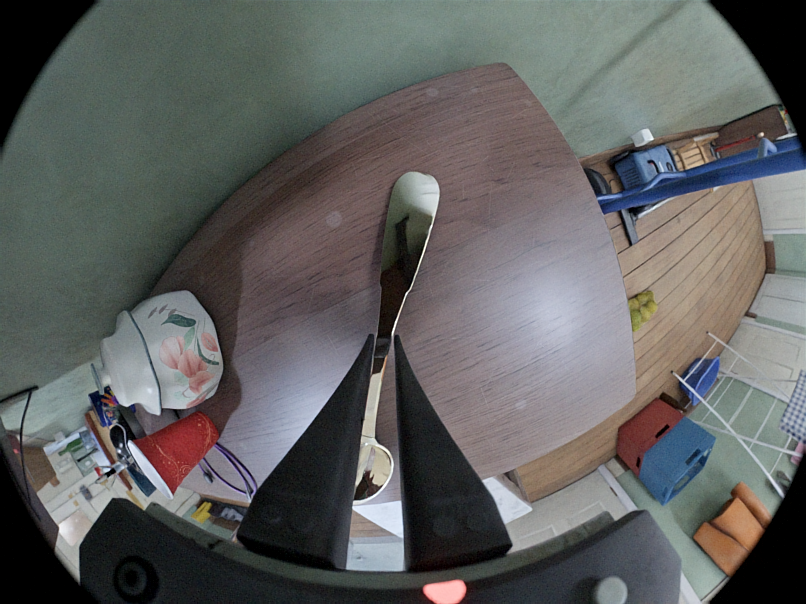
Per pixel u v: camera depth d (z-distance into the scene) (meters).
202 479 0.248
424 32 0.092
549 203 0.138
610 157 0.694
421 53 0.114
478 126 0.135
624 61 0.104
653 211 0.747
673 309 0.798
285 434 0.191
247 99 0.095
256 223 0.163
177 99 0.059
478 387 0.163
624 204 0.303
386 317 0.142
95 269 0.097
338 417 0.062
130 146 0.057
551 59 0.129
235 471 0.219
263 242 0.165
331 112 0.151
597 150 0.587
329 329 0.168
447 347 0.161
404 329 0.162
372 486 0.173
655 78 0.117
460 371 0.162
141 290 0.194
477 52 0.121
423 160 0.144
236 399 0.193
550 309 0.149
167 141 0.079
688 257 0.731
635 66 0.106
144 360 0.103
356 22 0.072
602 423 0.947
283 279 0.167
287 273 0.166
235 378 0.189
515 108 0.129
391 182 0.149
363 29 0.079
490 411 0.165
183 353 0.136
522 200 0.141
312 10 0.053
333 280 0.163
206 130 0.096
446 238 0.151
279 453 0.197
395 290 0.142
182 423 0.169
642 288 0.823
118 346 0.090
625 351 0.145
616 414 0.930
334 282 0.163
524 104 0.127
